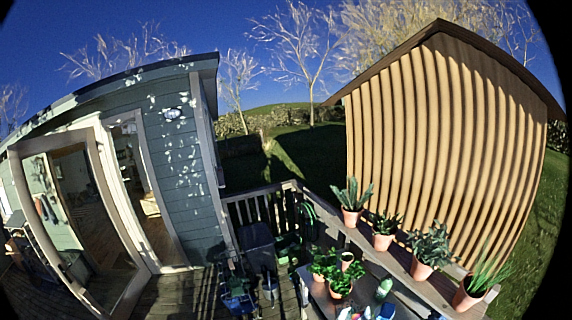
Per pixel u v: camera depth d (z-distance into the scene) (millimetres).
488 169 781
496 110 620
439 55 959
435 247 399
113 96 1308
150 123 1509
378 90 1638
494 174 710
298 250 2015
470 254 885
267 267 1731
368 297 686
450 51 848
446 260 292
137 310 1142
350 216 837
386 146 1710
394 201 1753
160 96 1490
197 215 1845
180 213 1779
